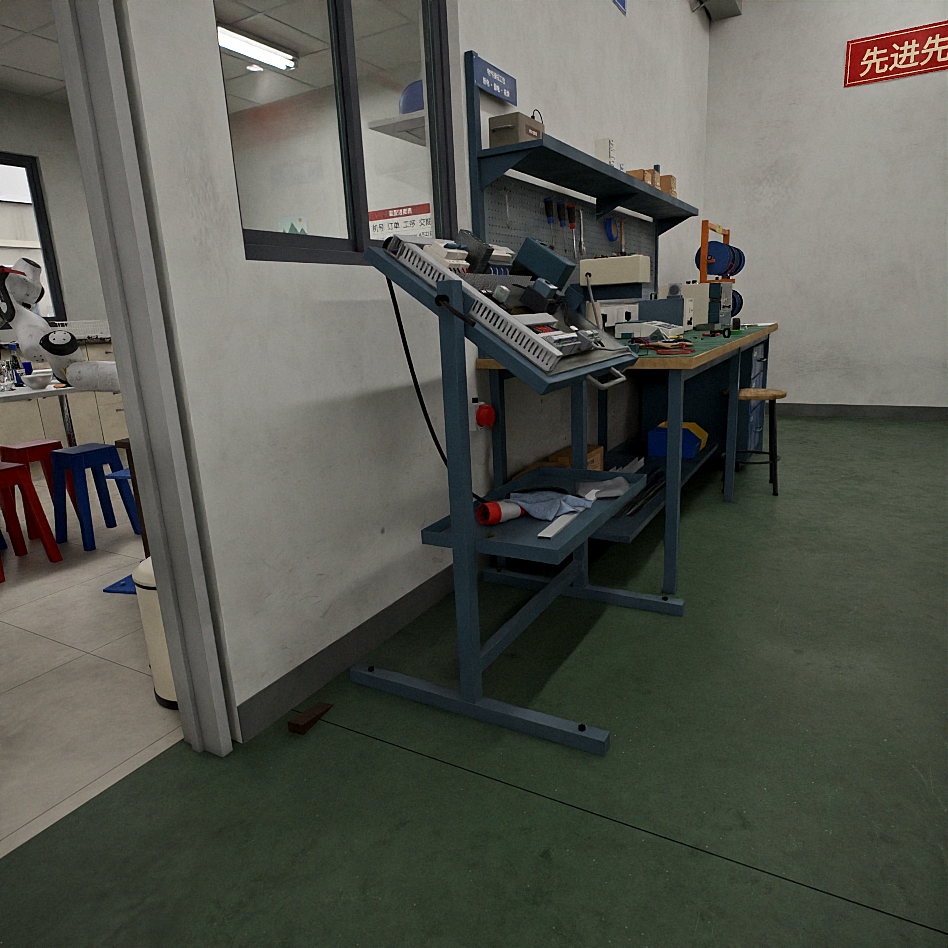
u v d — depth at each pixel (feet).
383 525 6.497
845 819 4.100
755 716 5.154
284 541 5.356
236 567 4.949
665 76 13.626
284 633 5.442
